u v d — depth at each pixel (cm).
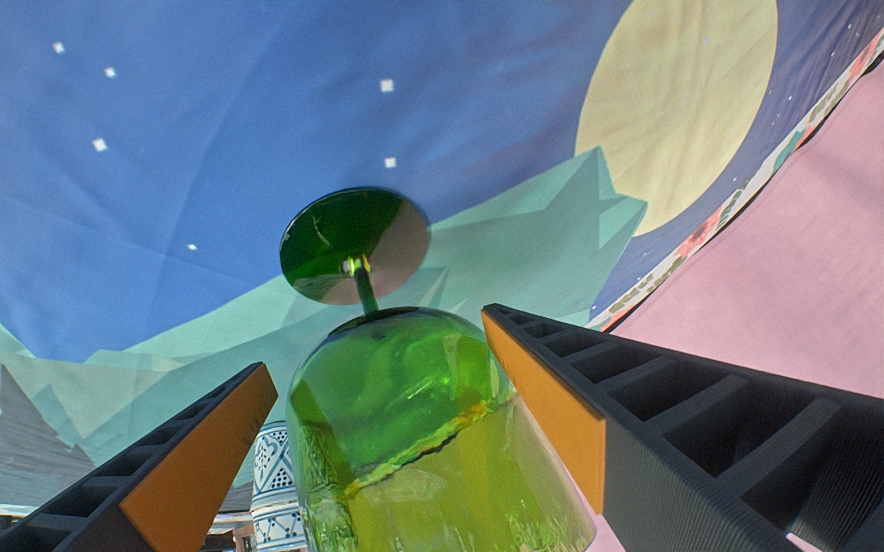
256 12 7.1
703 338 31.2
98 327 12.3
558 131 14.4
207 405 6.1
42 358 11.6
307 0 7.5
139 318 13.2
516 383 6.9
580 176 17.2
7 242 7.3
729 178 23.9
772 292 26.6
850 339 19.4
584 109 13.8
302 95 9.7
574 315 31.3
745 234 30.8
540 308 27.2
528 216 18.2
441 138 12.8
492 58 10.8
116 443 20.5
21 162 6.1
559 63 11.7
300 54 8.6
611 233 22.7
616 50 11.8
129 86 6.8
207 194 10.7
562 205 18.5
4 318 9.0
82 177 7.8
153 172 9.1
